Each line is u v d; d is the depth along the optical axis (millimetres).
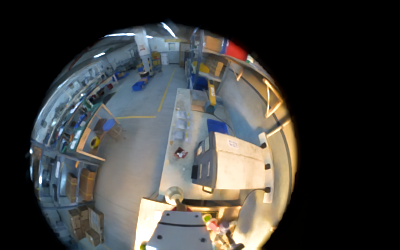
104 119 1343
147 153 1378
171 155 550
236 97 467
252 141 360
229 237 189
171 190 279
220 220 336
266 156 210
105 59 2196
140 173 1283
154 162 1319
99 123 1433
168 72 2666
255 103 253
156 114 1646
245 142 257
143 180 1244
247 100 331
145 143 1441
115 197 1181
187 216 99
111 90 2619
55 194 348
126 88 2375
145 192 1183
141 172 1286
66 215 956
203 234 54
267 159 200
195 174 423
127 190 1210
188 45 1613
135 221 1033
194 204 1059
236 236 229
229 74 421
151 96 1917
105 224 1001
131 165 1338
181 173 508
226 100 665
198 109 653
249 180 206
